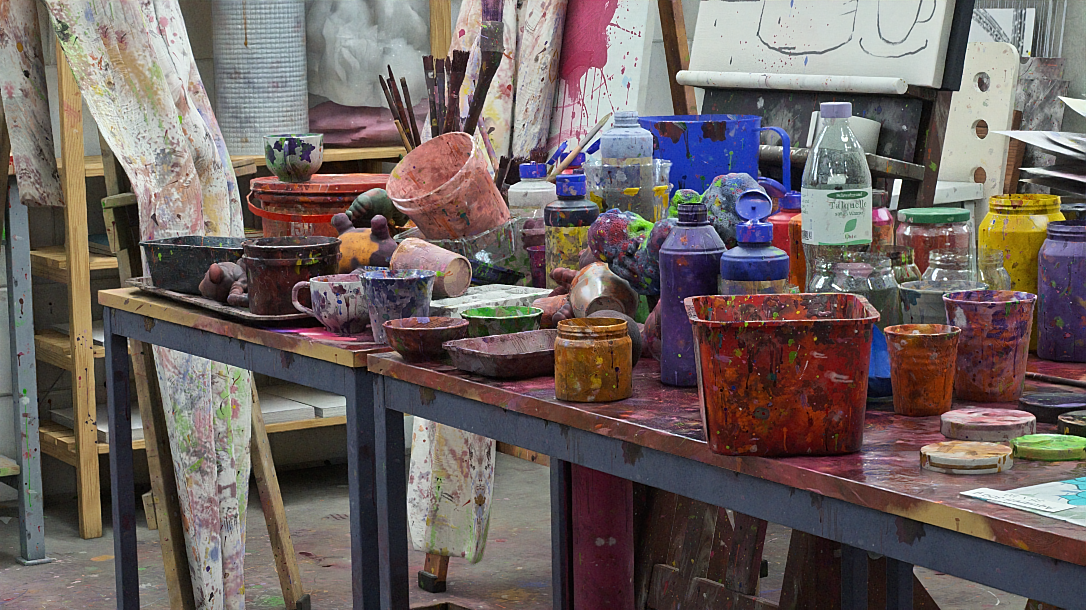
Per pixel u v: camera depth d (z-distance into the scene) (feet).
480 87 11.664
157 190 12.782
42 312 18.139
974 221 15.564
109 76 12.811
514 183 11.454
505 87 14.399
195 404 13.058
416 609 11.661
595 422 7.851
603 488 10.219
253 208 11.569
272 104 17.712
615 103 13.811
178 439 13.020
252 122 17.728
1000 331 7.837
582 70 14.138
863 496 6.672
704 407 7.090
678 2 14.754
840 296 7.539
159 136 12.828
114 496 11.509
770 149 11.533
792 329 6.982
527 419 8.261
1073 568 5.995
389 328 9.008
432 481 15.071
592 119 14.007
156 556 16.488
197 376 13.045
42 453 18.251
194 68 13.564
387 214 11.066
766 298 7.552
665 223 8.975
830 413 7.034
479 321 9.237
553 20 14.223
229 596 13.398
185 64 13.265
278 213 11.424
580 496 10.265
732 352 6.998
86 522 17.032
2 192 13.864
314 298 9.808
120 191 12.974
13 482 16.413
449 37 18.145
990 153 15.539
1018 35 18.418
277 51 17.706
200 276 11.040
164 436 13.055
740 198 8.274
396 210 11.095
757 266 8.041
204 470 13.140
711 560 12.945
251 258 10.099
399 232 11.009
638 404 8.008
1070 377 8.351
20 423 16.185
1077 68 18.086
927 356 7.619
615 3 13.885
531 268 10.332
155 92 12.820
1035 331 8.916
